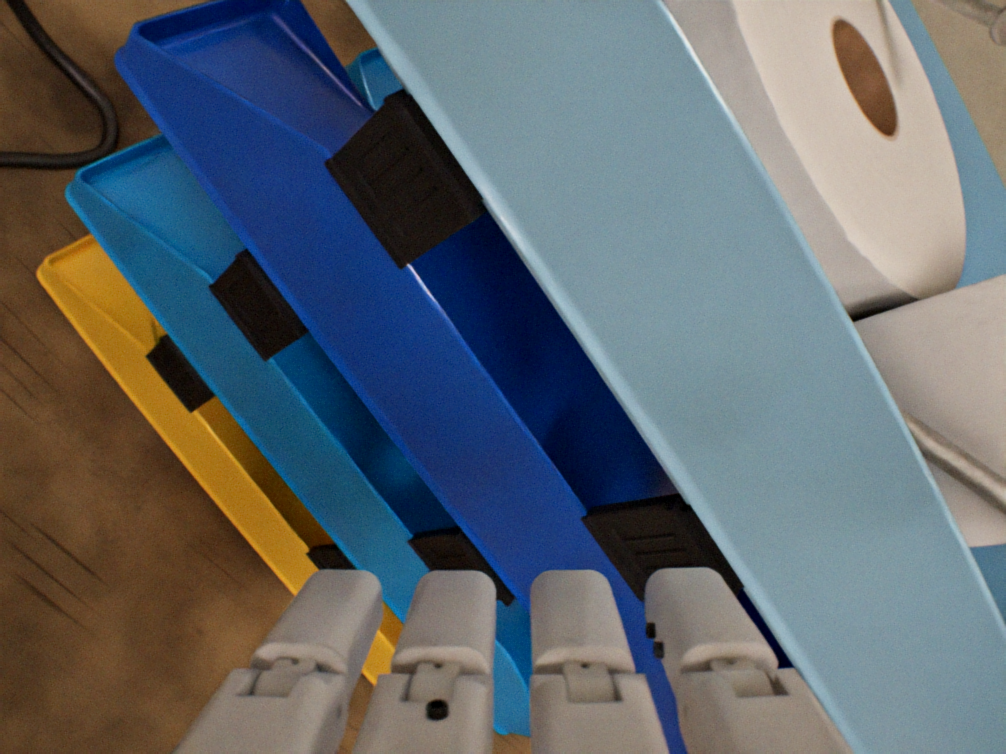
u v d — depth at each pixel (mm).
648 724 75
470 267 293
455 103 157
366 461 349
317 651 95
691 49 124
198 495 394
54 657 325
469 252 295
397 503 354
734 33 147
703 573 117
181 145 224
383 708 79
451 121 160
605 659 94
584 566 229
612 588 227
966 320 145
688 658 93
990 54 409
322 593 112
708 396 163
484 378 205
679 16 158
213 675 371
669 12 122
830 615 180
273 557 396
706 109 127
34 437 347
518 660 374
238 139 206
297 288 232
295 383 337
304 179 200
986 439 143
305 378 341
